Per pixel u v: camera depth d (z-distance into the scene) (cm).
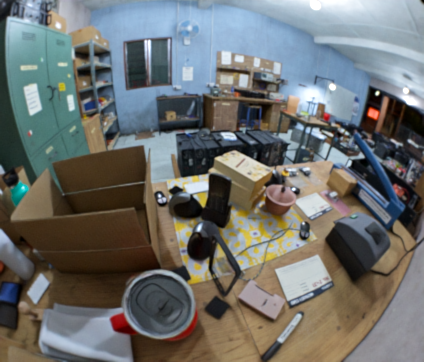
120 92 294.7
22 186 28.7
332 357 16.2
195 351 22.2
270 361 19.5
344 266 34.6
